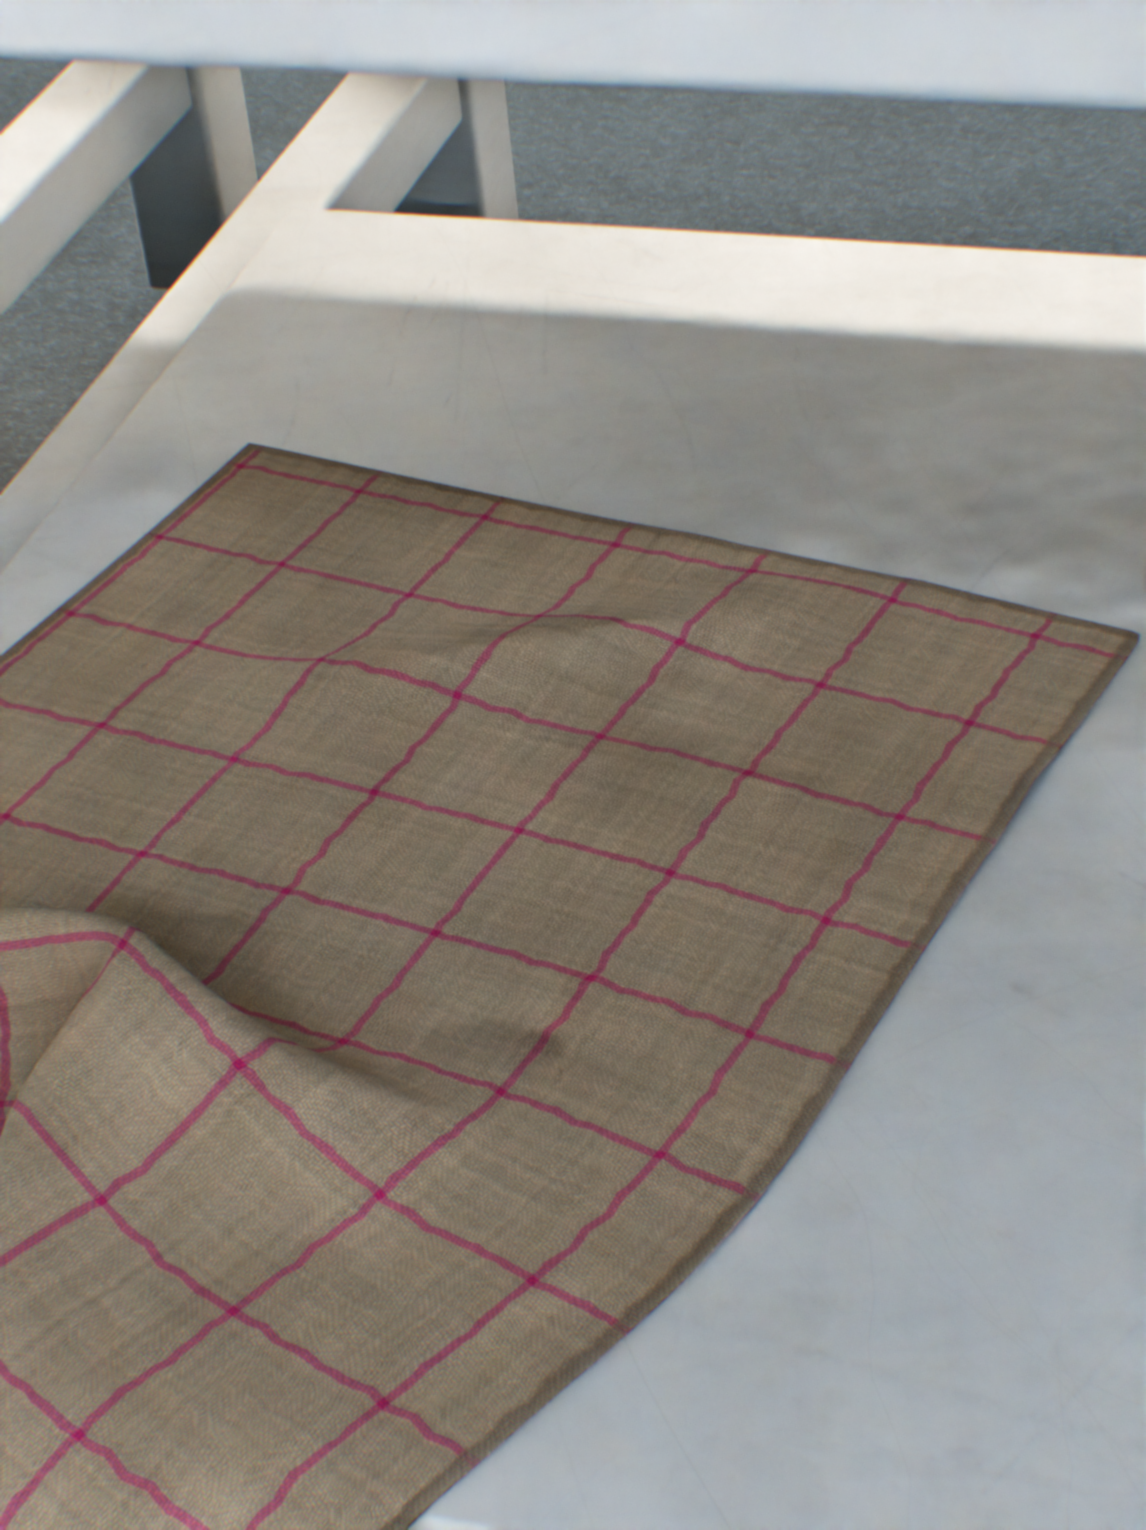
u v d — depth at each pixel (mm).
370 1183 729
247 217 1230
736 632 910
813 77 138
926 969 784
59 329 1532
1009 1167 722
